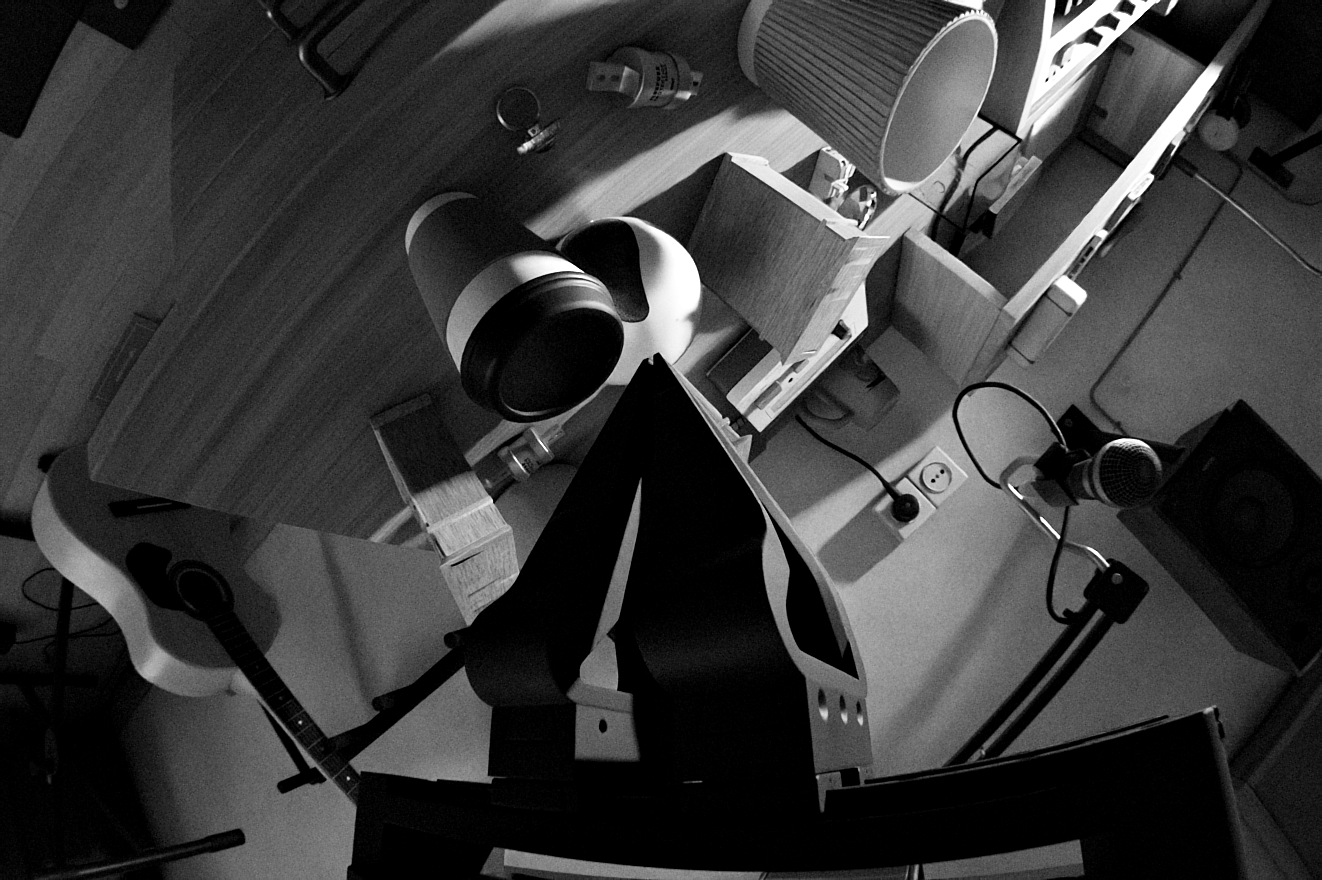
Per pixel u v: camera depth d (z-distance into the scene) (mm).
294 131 244
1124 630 595
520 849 74
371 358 274
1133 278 709
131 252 661
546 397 214
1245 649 429
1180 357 653
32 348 618
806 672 66
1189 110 478
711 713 68
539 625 82
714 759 65
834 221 293
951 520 727
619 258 254
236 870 955
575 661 83
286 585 1112
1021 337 573
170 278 738
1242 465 397
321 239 210
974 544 707
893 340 827
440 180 227
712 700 69
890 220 540
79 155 514
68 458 636
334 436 294
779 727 65
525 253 195
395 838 91
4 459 670
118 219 614
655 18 225
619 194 300
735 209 333
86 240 595
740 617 65
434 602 967
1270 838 377
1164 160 524
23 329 590
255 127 273
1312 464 526
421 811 87
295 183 188
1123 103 654
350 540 1077
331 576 1070
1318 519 338
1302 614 333
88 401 750
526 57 206
